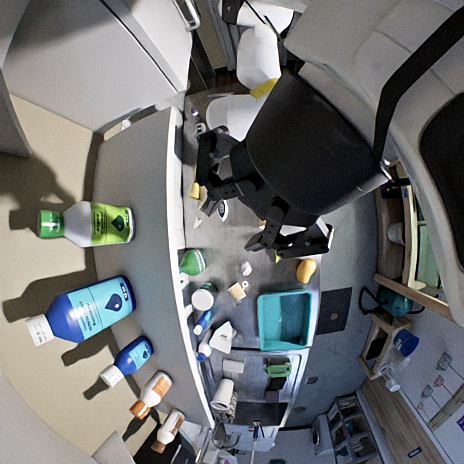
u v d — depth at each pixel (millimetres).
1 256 63
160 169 217
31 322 61
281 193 67
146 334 236
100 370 190
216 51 1149
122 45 76
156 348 233
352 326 1255
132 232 222
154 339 232
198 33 811
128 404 202
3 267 65
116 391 196
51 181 161
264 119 55
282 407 699
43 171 140
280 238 151
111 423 117
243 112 260
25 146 77
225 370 665
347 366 1223
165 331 224
